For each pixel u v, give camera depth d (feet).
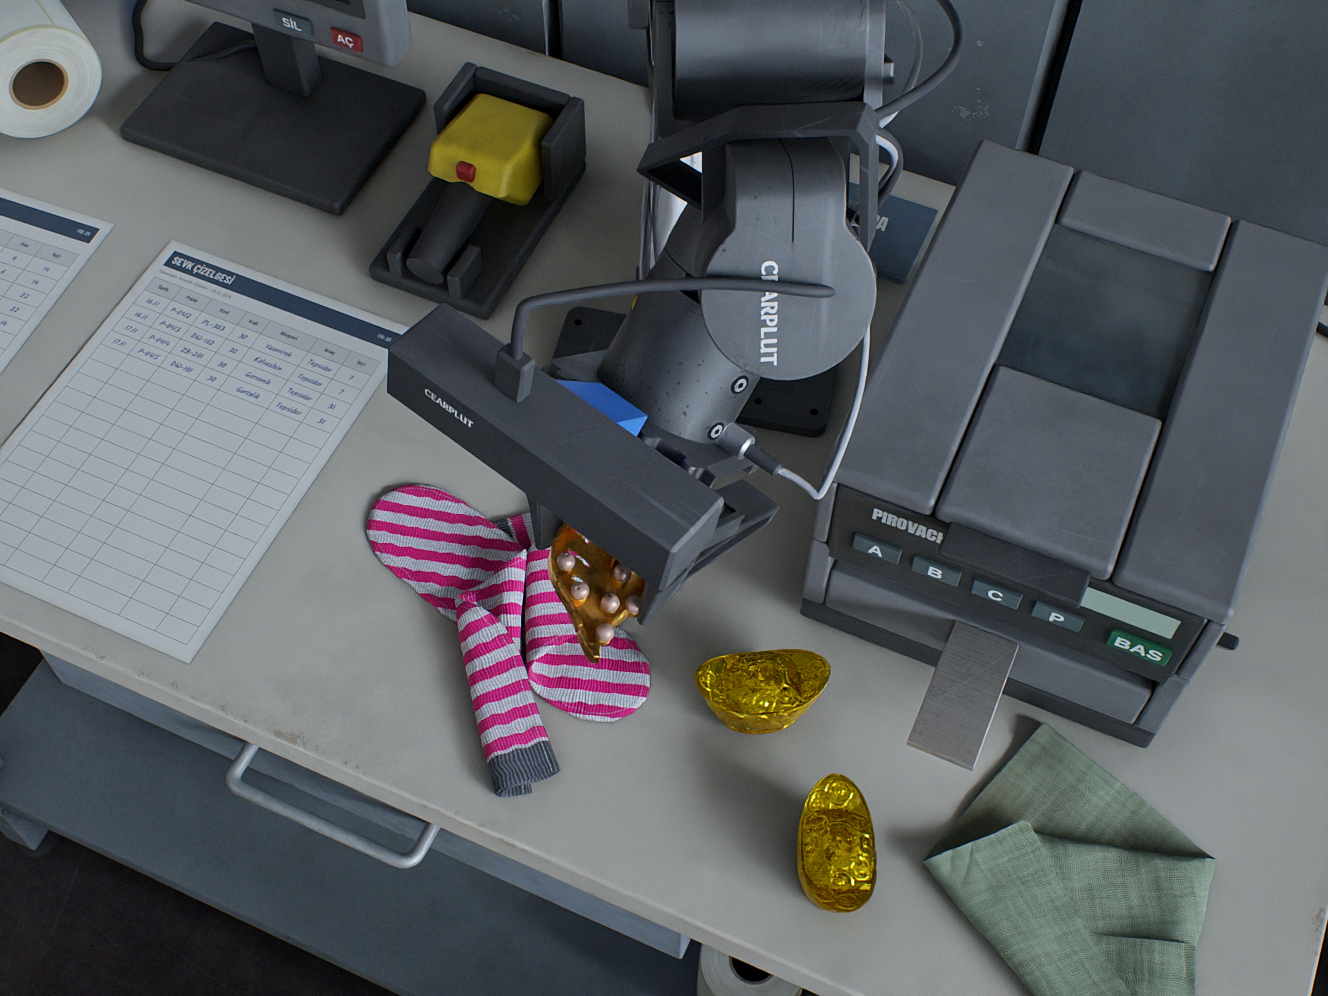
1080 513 2.800
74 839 5.398
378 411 3.635
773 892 3.031
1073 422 2.906
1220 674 3.289
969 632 3.063
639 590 2.256
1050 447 2.876
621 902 3.085
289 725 3.210
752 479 3.542
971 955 2.968
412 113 4.113
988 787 3.142
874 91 1.825
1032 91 3.786
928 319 3.035
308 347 3.730
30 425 3.603
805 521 3.483
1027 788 3.141
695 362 1.917
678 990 5.078
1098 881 3.025
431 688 3.257
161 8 4.367
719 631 3.334
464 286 3.727
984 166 3.254
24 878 5.935
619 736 3.203
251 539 3.444
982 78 3.814
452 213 3.730
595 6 4.159
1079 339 3.591
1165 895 2.988
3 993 5.705
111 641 3.310
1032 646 3.049
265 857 5.306
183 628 3.325
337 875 5.274
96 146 4.081
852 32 1.761
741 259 1.649
